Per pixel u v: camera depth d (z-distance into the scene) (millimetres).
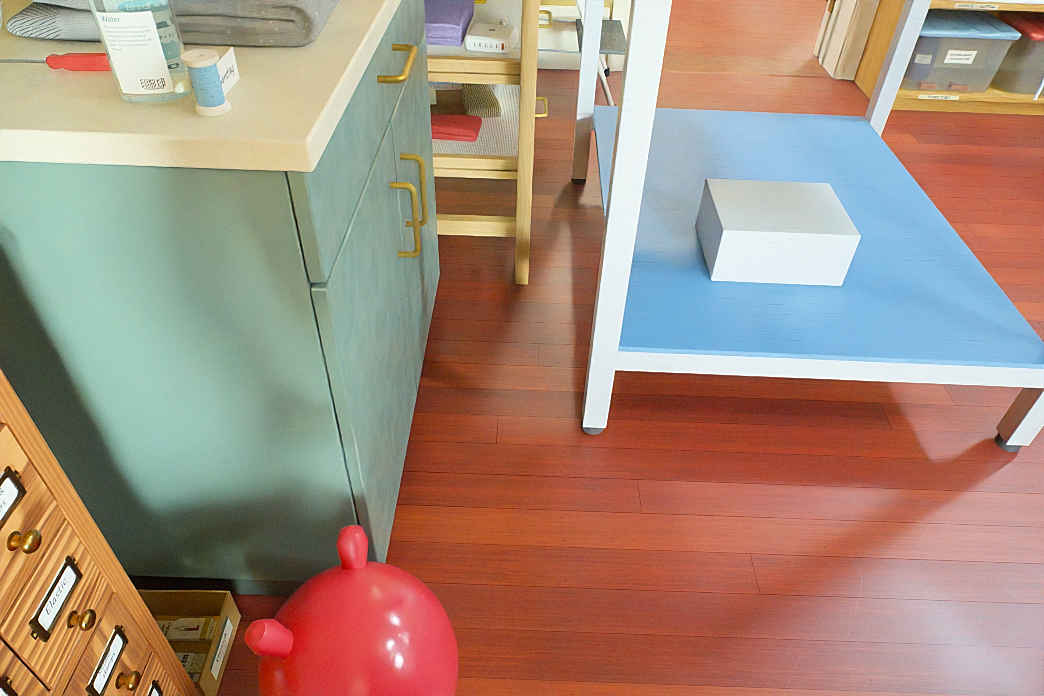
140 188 649
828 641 1119
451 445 1399
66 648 660
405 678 816
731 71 2964
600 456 1389
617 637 1114
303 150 610
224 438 871
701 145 1904
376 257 954
